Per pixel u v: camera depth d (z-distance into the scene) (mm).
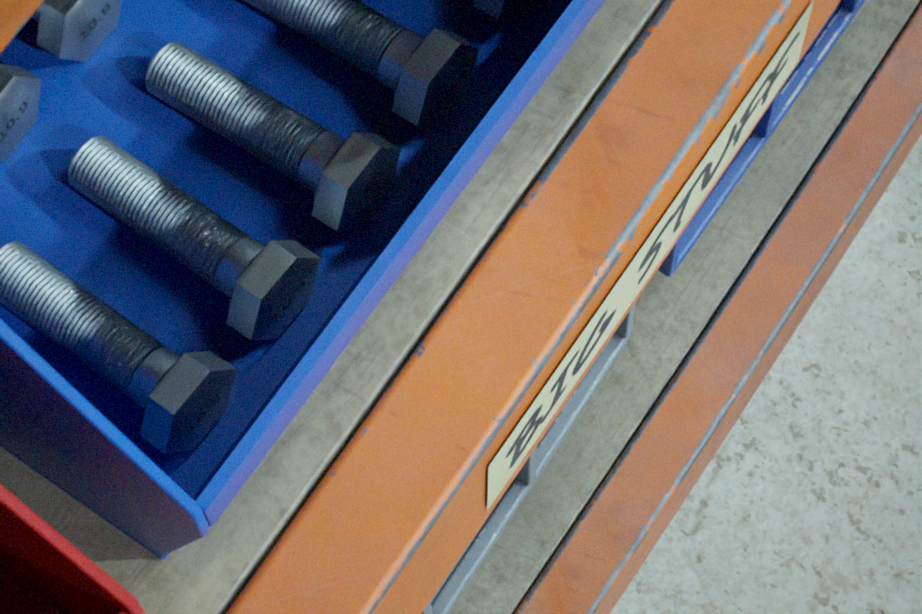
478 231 584
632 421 1028
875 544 1147
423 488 558
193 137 591
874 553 1145
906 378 1180
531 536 1009
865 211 1099
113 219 583
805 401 1176
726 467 1164
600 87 604
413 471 560
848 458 1164
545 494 1016
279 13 593
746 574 1143
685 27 605
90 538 556
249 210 583
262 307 550
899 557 1144
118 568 553
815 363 1184
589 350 614
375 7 605
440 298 578
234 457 481
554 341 573
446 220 586
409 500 557
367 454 562
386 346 573
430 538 564
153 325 572
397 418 565
